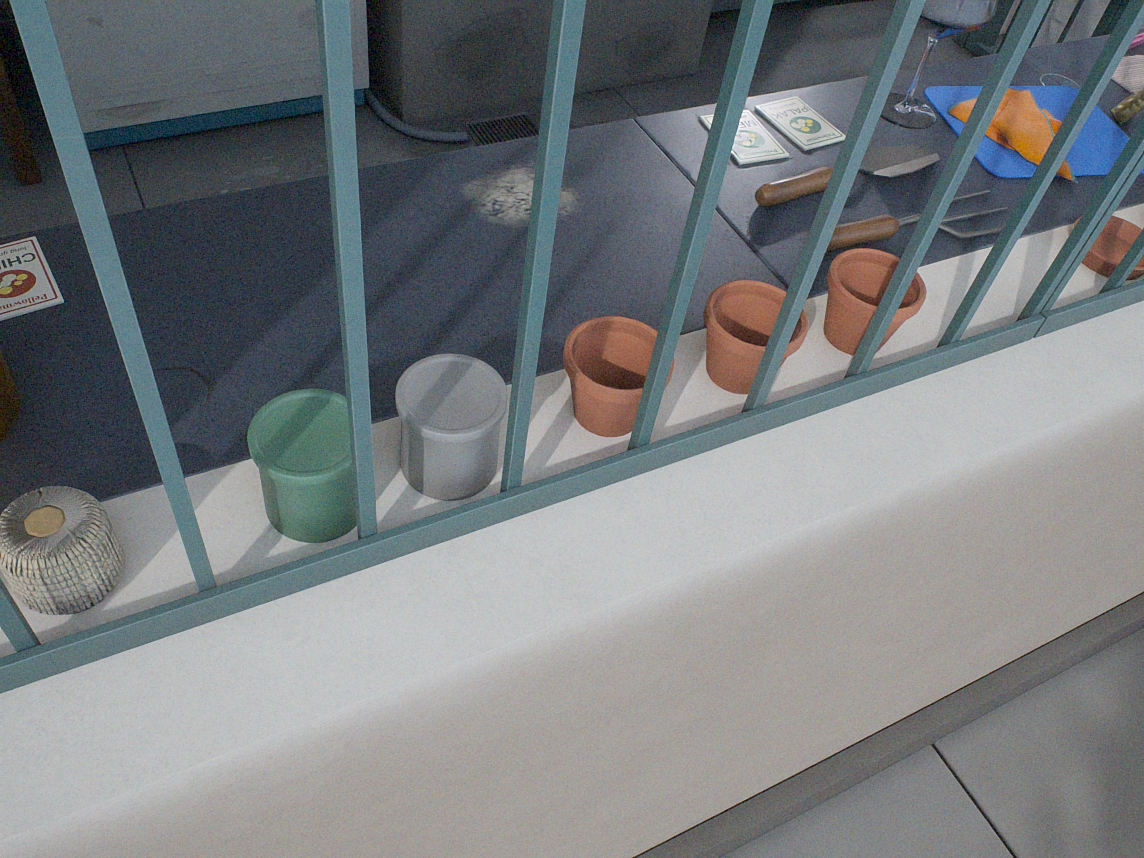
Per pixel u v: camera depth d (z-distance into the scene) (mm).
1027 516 1098
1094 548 1398
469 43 2595
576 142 1121
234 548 721
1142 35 1482
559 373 877
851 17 3448
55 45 366
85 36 2214
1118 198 862
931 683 1570
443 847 990
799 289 730
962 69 1353
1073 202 1163
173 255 920
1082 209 1155
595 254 992
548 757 931
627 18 2770
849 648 1158
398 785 803
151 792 614
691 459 829
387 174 1040
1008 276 1050
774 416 843
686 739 1117
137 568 701
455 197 1028
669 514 788
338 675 666
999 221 1117
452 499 769
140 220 947
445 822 933
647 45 2874
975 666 1646
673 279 664
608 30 2771
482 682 727
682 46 2938
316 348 863
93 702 633
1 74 2128
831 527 829
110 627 635
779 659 1052
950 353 915
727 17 3333
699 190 606
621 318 825
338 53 422
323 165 2522
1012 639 1623
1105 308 1012
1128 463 1137
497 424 726
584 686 834
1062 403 928
